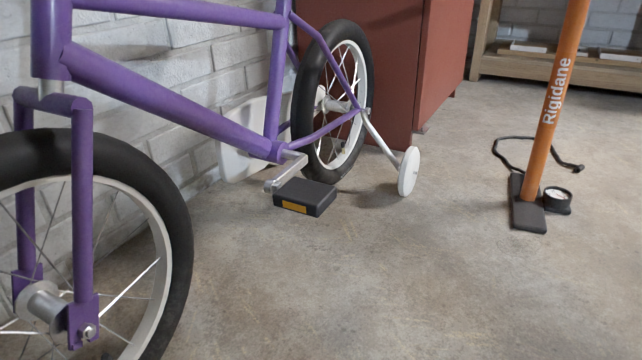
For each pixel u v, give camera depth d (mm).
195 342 624
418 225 881
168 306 564
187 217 553
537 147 867
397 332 634
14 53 582
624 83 1549
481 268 757
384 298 698
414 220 898
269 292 716
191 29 868
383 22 1053
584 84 1619
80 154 358
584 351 593
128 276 757
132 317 669
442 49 1187
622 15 1819
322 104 968
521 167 1104
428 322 650
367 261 782
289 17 680
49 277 709
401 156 1177
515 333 626
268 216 923
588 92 1673
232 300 700
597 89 1708
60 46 359
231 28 976
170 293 564
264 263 783
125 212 825
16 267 654
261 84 1140
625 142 1234
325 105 976
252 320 661
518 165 1114
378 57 1104
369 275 748
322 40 734
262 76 1128
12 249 645
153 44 792
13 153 339
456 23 1276
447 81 1352
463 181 1043
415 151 938
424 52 1040
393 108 1152
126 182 457
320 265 775
